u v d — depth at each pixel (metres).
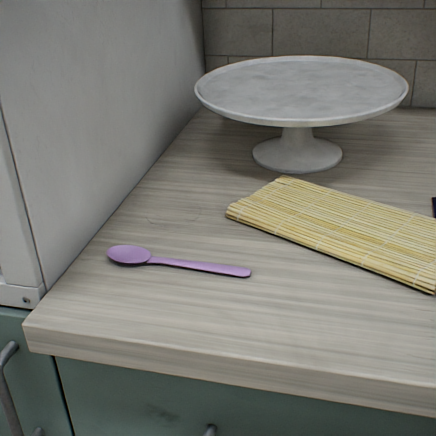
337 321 0.487
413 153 0.775
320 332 0.476
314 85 0.744
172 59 0.820
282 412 0.521
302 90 0.729
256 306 0.509
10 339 0.567
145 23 0.713
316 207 0.641
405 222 0.603
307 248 0.586
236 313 0.502
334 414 0.506
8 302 0.550
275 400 0.515
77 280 0.555
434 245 0.563
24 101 0.479
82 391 0.580
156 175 0.751
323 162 0.745
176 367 0.481
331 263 0.561
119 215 0.663
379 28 0.878
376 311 0.496
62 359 0.562
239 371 0.464
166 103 0.813
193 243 0.604
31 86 0.486
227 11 0.923
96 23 0.588
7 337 0.566
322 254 0.575
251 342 0.469
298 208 0.640
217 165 0.770
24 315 0.546
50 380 0.584
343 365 0.443
